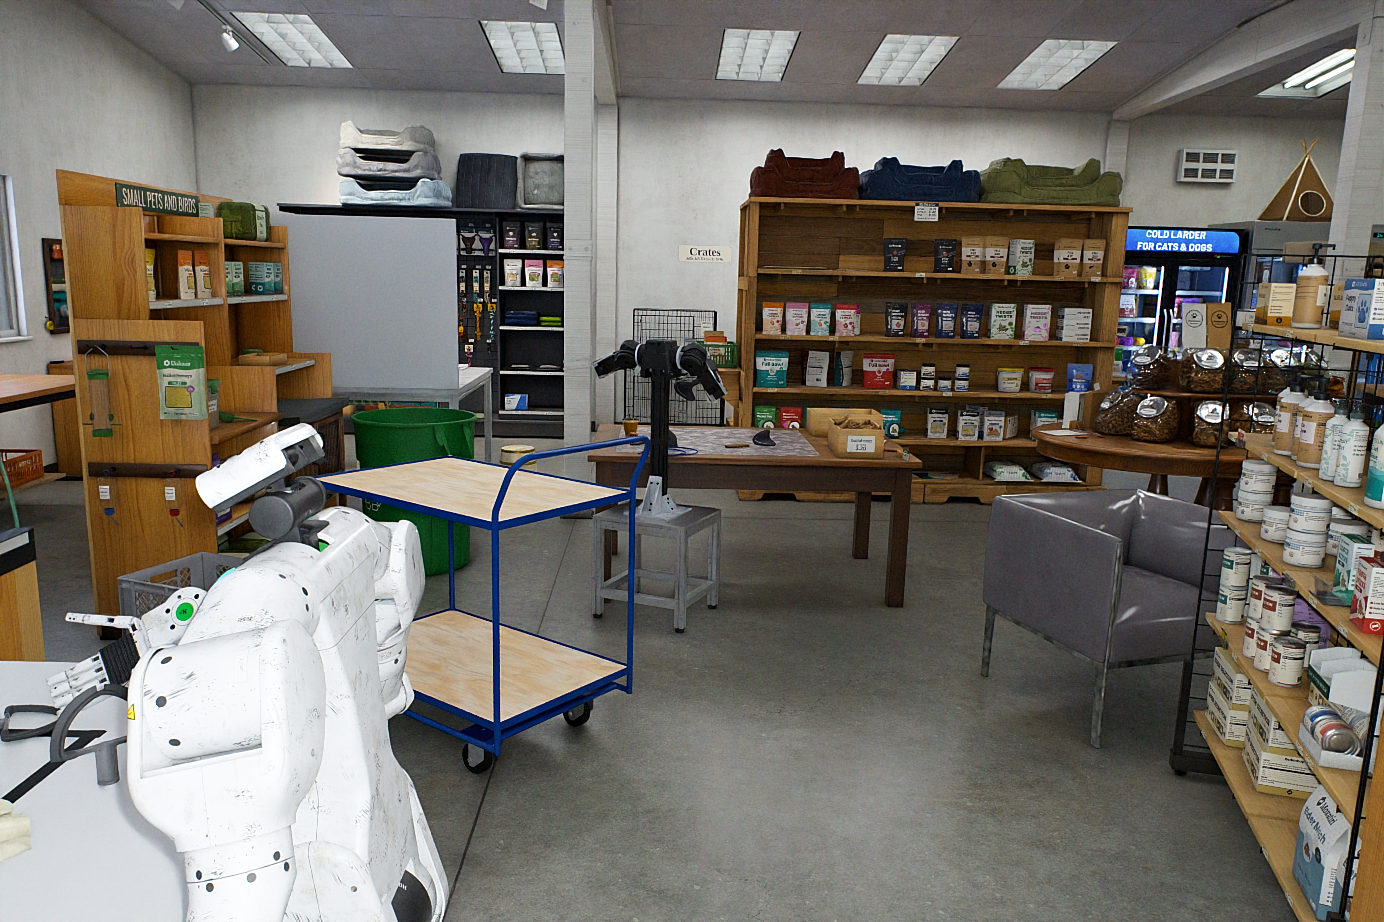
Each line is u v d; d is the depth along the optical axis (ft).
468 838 9.167
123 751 5.191
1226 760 9.416
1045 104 30.804
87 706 5.350
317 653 3.165
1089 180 22.536
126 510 13.365
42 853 4.284
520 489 10.876
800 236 23.549
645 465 15.412
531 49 26.995
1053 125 31.391
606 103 30.573
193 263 15.107
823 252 23.632
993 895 8.515
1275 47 23.012
